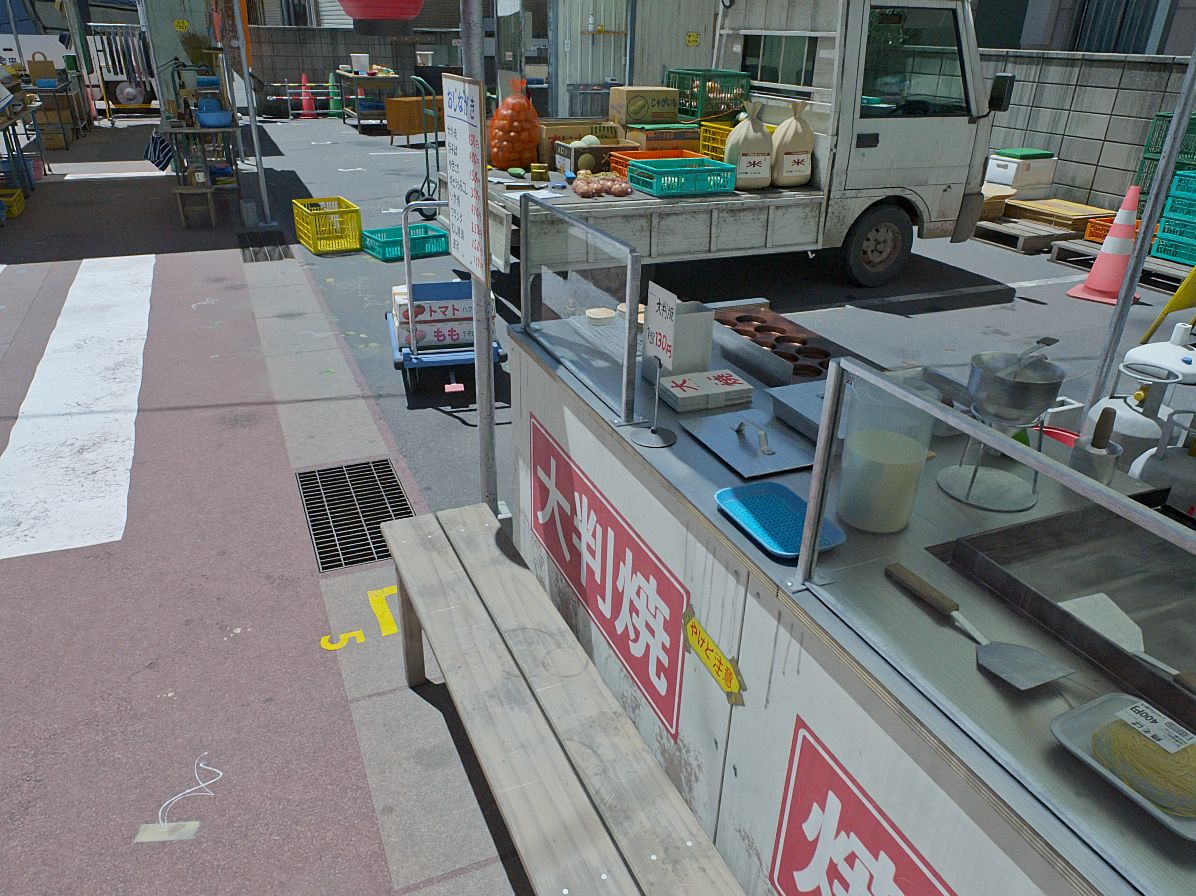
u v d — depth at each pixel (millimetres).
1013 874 847
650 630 1596
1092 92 7151
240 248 6242
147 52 12863
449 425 3571
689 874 1225
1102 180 7191
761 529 1264
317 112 14561
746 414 1634
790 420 1600
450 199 2150
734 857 1420
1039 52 7525
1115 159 7059
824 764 1127
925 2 4959
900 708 956
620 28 10785
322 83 14901
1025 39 9645
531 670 1605
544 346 1959
